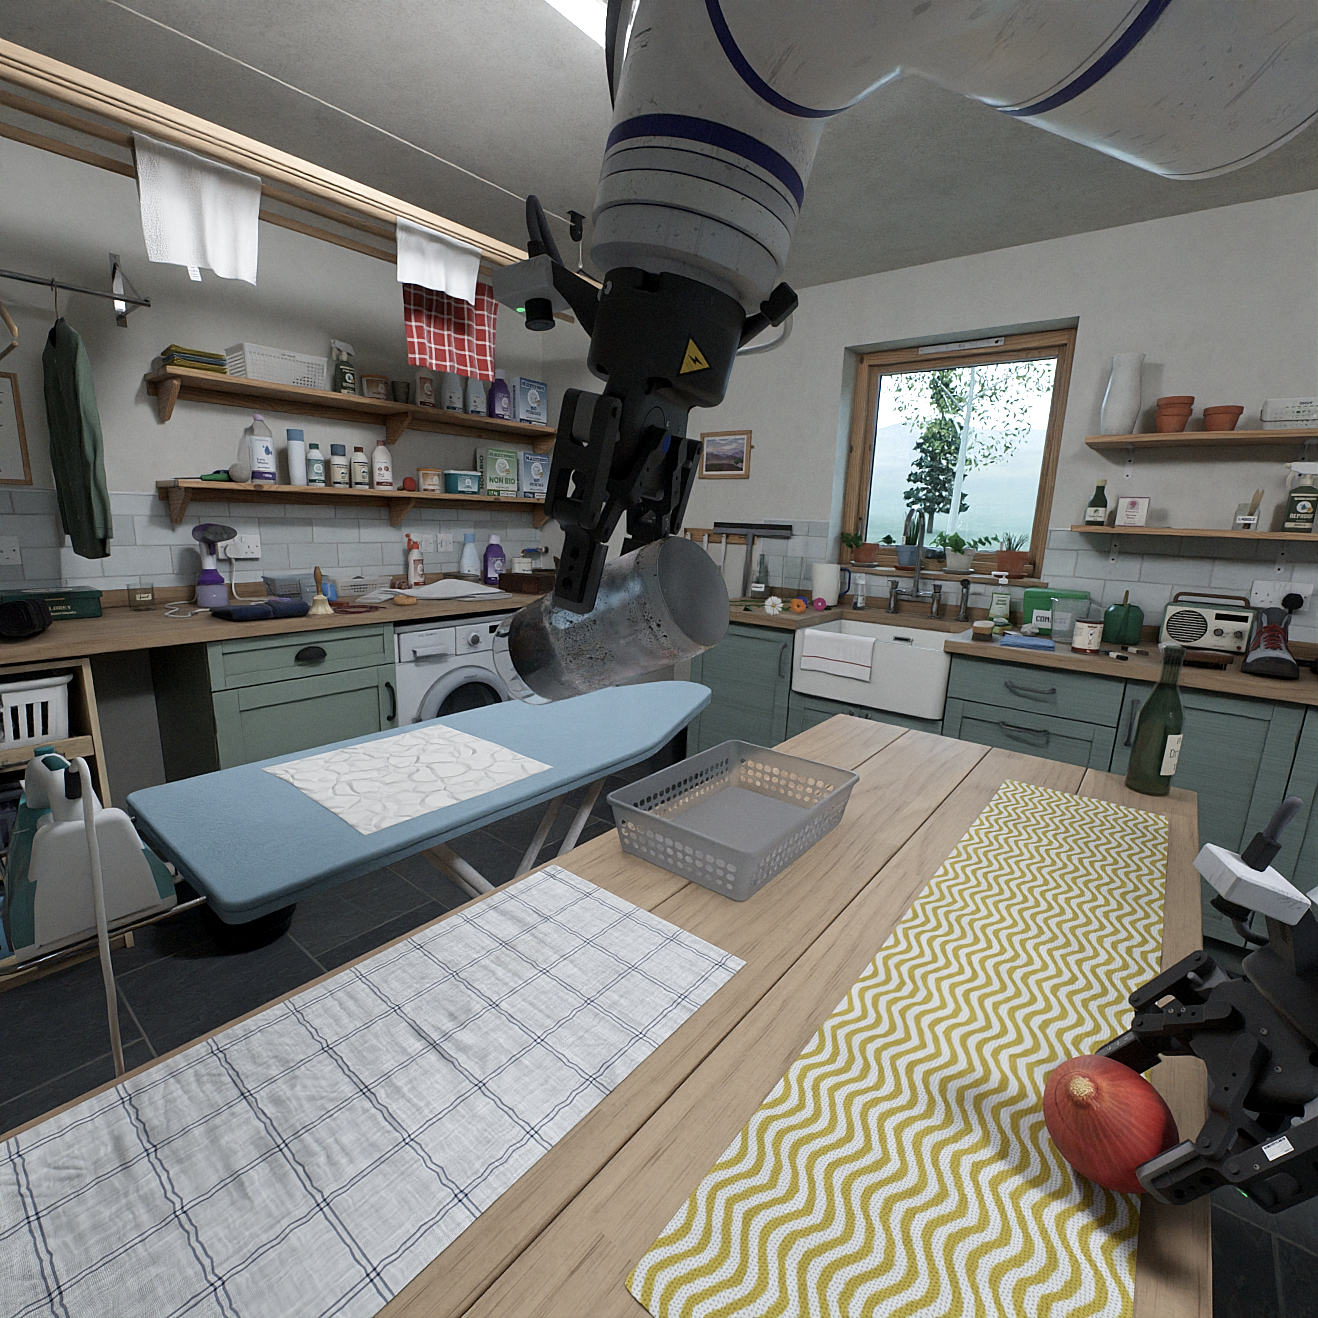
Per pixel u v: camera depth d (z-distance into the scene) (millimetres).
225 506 2433
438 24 1412
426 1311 323
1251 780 1794
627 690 1442
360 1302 324
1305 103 249
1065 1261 352
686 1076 471
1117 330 2284
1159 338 2214
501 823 2737
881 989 563
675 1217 372
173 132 1412
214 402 2335
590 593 333
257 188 1615
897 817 901
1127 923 667
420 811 828
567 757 1032
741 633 2775
